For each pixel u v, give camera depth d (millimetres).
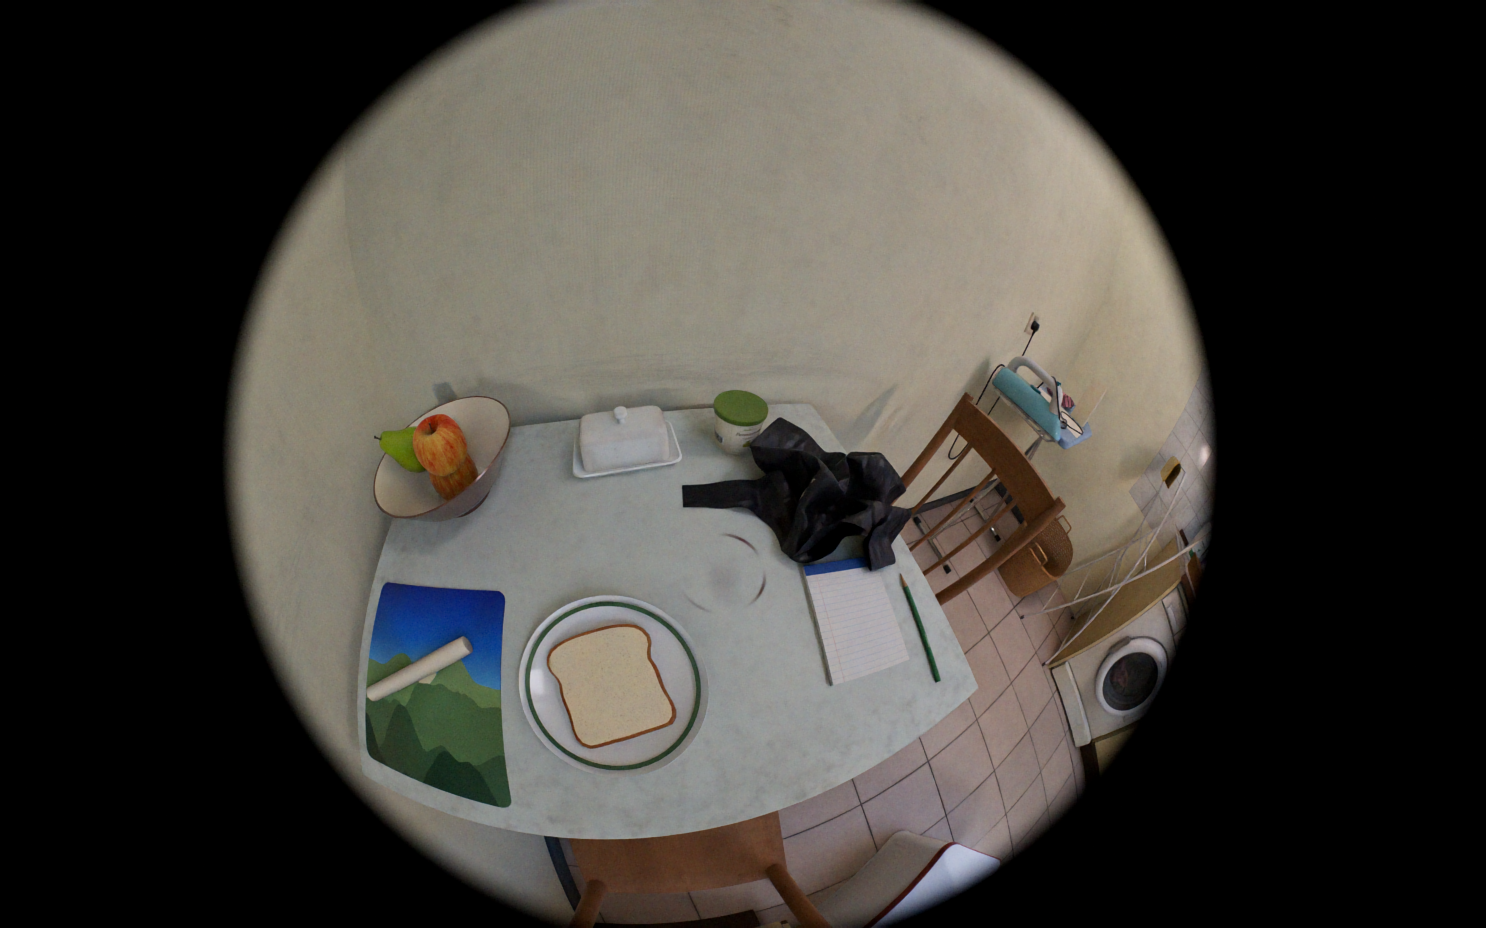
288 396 109
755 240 401
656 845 220
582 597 302
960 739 590
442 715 156
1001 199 343
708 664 269
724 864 198
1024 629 888
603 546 352
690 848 223
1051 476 1176
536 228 303
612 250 364
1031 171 260
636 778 173
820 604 319
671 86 201
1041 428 555
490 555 312
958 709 687
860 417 756
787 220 384
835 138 284
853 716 229
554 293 381
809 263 444
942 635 292
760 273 443
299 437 136
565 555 335
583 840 200
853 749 201
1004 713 614
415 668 168
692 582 335
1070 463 1035
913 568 366
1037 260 464
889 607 317
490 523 344
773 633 299
